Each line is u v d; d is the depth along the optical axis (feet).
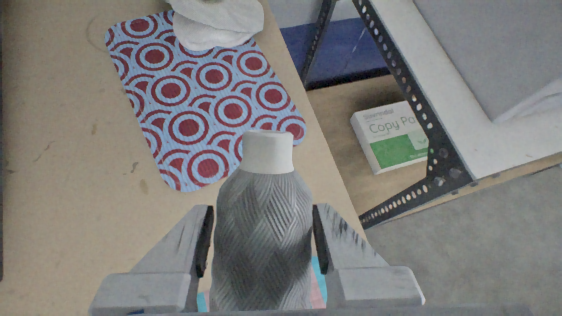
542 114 1.647
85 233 0.903
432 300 3.416
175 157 1.026
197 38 1.123
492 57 1.466
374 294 0.257
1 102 0.972
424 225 3.764
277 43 1.310
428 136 1.645
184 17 1.139
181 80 1.151
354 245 0.314
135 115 1.078
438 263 3.597
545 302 3.601
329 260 0.307
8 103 1.026
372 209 2.410
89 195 0.947
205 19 1.084
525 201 4.123
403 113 3.371
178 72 1.163
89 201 0.940
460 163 1.476
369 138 3.171
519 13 1.308
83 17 1.213
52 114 1.034
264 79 1.210
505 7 1.356
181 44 1.218
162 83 1.133
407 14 1.810
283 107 1.170
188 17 1.096
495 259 3.724
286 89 1.220
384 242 3.601
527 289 3.632
